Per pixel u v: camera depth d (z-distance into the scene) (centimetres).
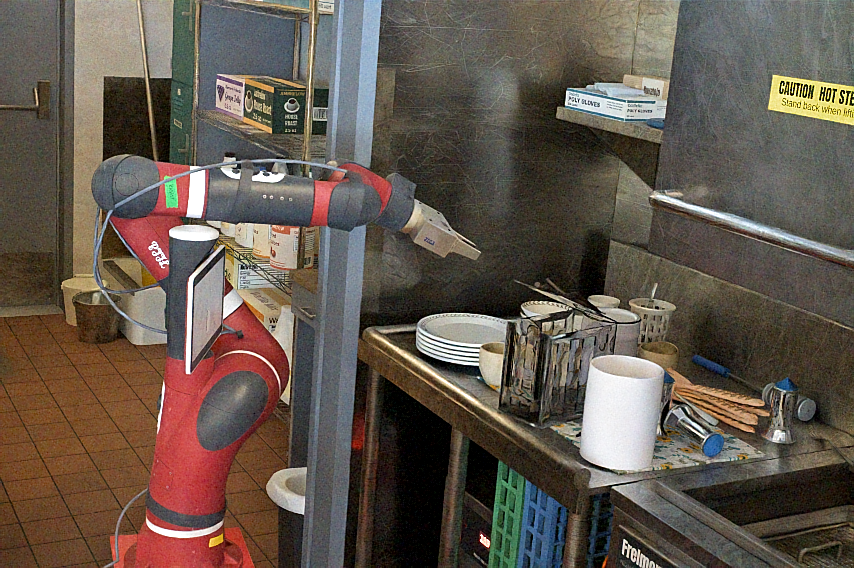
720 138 183.3
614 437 217.4
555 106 304.6
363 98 278.0
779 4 171.3
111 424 447.0
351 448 301.7
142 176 196.5
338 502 303.8
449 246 225.0
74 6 545.2
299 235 393.6
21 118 558.7
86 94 558.4
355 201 207.3
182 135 502.6
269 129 435.3
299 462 409.4
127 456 419.7
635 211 314.3
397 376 269.9
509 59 294.5
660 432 236.6
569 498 212.6
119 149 572.0
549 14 296.7
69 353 522.1
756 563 187.6
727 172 182.4
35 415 449.7
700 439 227.2
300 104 435.6
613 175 319.1
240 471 415.3
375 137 282.3
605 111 278.4
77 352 524.1
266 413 205.1
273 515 383.7
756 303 270.0
